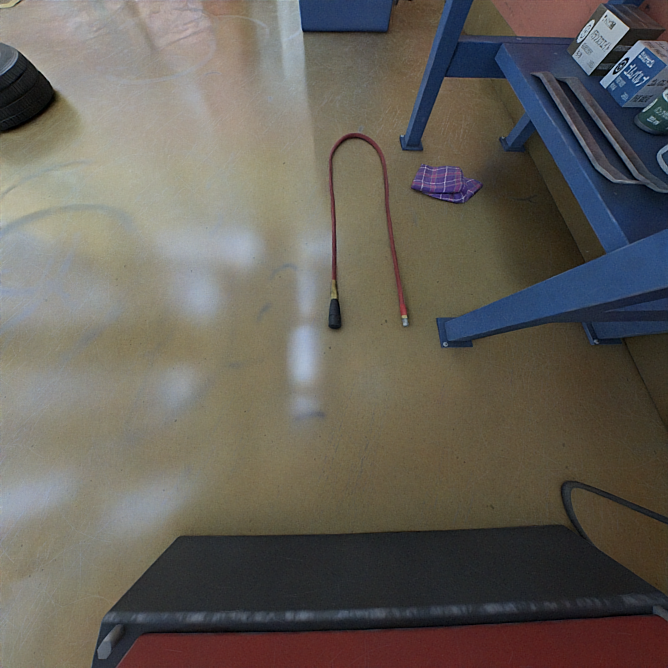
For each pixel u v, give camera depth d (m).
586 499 0.291
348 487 0.296
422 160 0.531
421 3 0.891
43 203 0.475
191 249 0.431
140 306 0.387
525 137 0.520
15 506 0.282
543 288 0.191
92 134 0.563
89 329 0.371
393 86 0.652
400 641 0.167
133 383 0.340
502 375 0.350
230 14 0.839
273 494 0.292
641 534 0.278
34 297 0.392
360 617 0.180
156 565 0.228
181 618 0.179
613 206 0.229
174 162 0.523
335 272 0.401
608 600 0.186
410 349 0.364
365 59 0.711
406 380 0.346
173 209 0.469
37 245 0.434
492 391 0.341
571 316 0.188
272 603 0.190
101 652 0.162
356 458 0.308
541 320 0.203
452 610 0.183
